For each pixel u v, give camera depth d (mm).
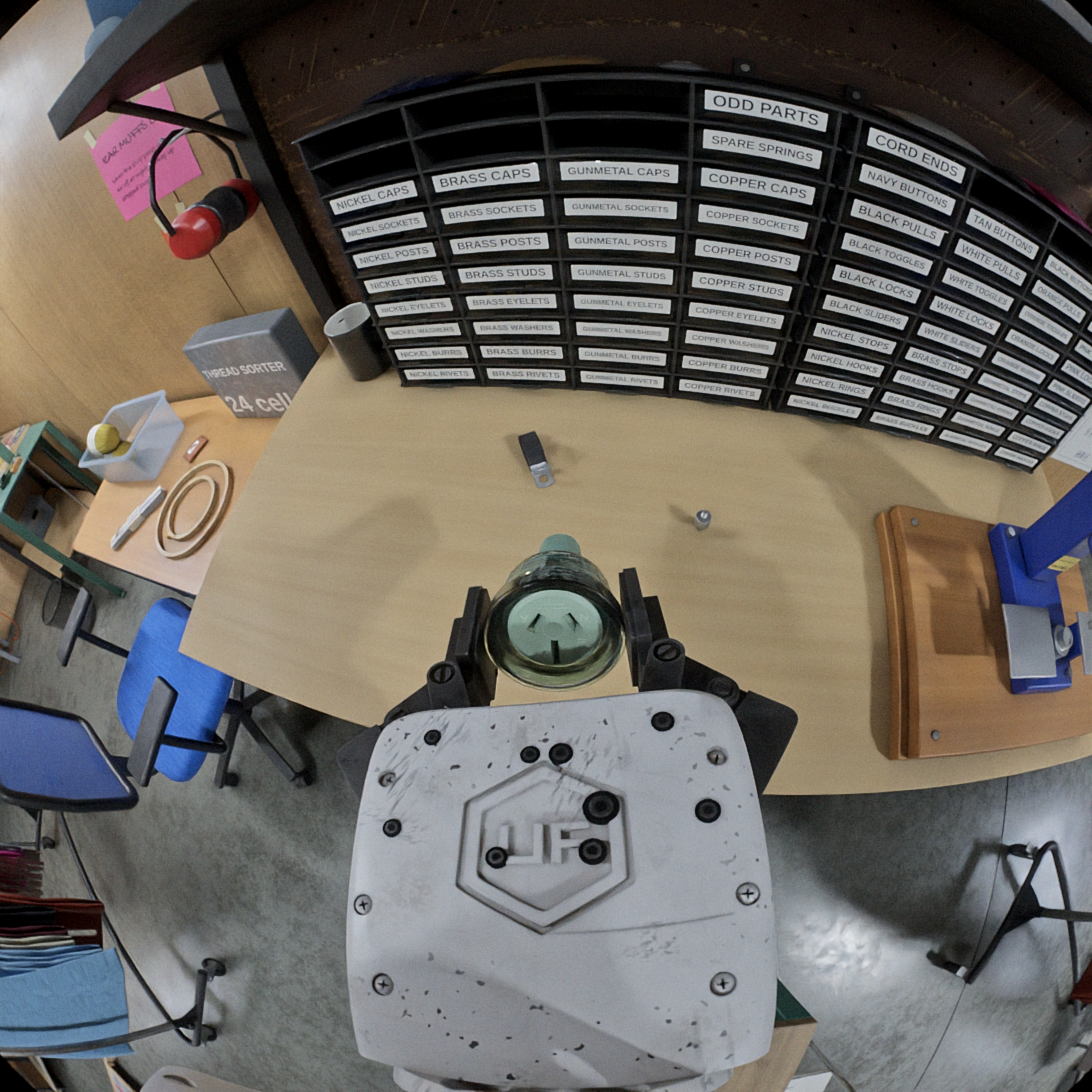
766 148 236
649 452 493
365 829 90
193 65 179
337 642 431
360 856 84
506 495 487
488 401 556
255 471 560
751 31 201
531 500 481
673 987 54
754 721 122
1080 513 218
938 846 844
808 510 440
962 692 294
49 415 1097
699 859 75
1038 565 282
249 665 428
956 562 351
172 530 721
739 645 388
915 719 300
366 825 91
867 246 280
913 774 303
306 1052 680
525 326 468
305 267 539
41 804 359
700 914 65
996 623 314
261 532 508
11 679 1456
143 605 1562
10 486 908
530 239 367
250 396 756
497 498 487
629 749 100
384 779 103
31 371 811
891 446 466
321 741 1243
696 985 53
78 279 517
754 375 463
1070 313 203
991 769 279
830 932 807
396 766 105
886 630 371
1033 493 407
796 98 185
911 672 325
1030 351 275
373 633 432
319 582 465
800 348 410
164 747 802
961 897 723
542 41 259
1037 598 288
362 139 327
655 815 85
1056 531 255
